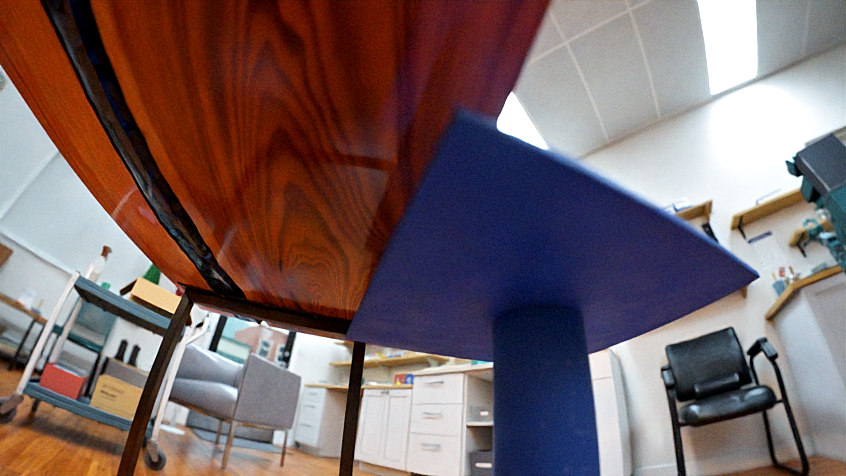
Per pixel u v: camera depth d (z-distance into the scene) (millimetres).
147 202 458
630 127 2550
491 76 259
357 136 330
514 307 399
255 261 602
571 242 269
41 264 1541
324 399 2954
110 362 1830
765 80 1675
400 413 2240
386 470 2076
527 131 2786
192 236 549
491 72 256
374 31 231
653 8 1607
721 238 1635
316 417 2874
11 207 1410
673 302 369
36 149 1615
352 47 244
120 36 205
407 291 379
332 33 233
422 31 229
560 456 273
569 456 271
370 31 231
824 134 1182
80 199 2001
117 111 291
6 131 1363
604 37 1909
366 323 497
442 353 625
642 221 234
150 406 588
